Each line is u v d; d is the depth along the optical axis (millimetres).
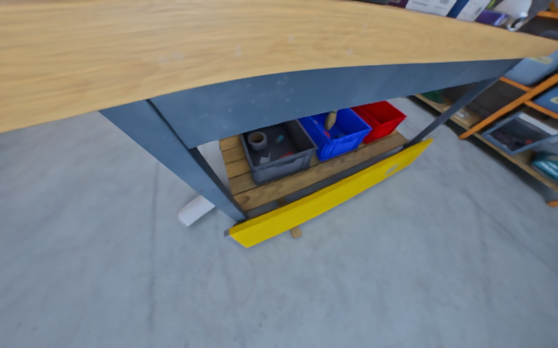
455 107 609
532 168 922
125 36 51
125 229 660
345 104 222
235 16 61
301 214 599
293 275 608
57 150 916
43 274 523
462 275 611
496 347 465
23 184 749
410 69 212
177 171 180
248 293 561
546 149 1005
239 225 472
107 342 435
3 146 910
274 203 797
